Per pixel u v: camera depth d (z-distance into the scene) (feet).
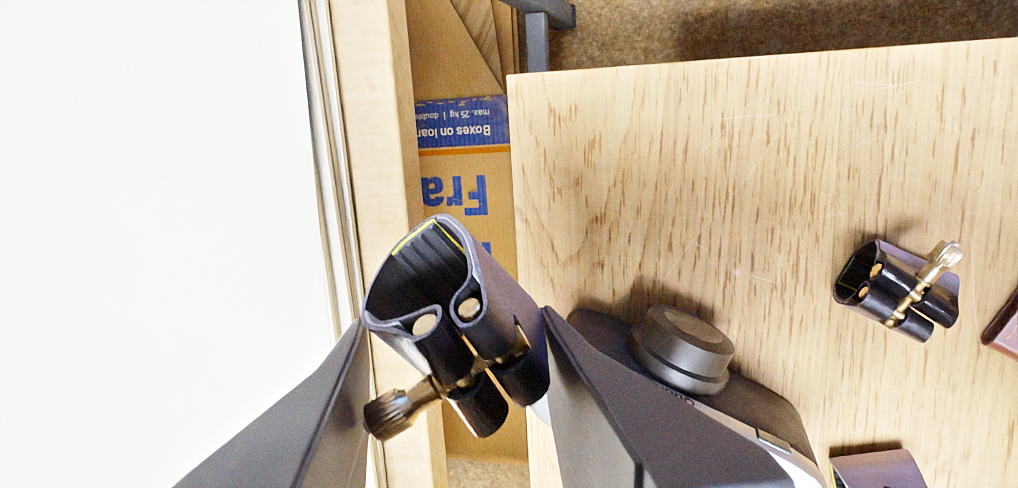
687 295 1.003
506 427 3.538
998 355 0.911
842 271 0.933
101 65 0.914
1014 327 0.866
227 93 0.874
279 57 0.842
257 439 0.352
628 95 0.957
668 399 0.382
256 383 0.973
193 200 0.927
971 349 0.918
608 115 0.971
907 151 0.881
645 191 0.983
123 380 1.040
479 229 3.308
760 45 3.026
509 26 3.100
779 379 0.996
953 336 0.920
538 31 2.550
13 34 0.941
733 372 1.002
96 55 0.912
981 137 0.856
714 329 0.940
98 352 1.040
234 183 0.903
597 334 0.948
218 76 0.871
